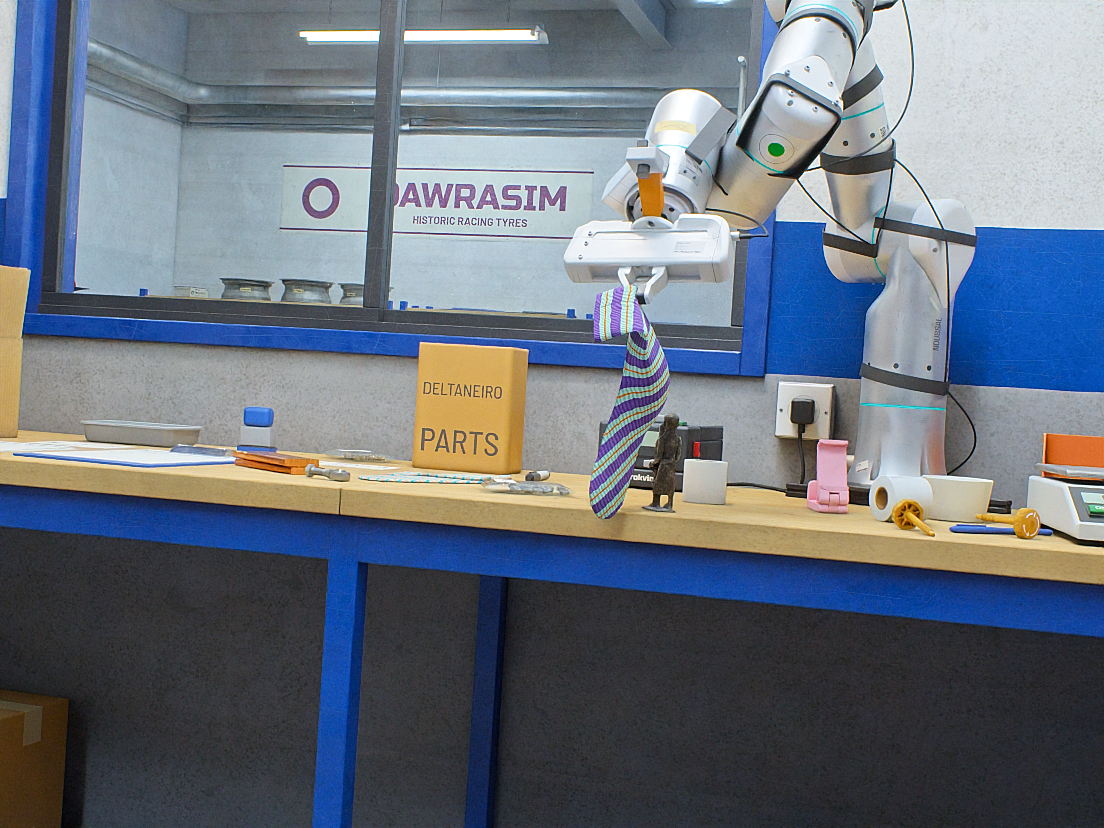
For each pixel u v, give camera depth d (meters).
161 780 2.666
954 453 2.284
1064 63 2.241
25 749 2.519
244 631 2.621
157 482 1.900
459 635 2.508
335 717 1.851
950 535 1.685
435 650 2.520
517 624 2.480
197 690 2.646
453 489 1.913
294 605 2.594
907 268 2.102
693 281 1.705
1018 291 2.258
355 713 1.872
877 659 2.315
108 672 2.697
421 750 2.527
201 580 2.645
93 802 2.704
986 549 1.615
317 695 2.581
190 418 2.652
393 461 2.481
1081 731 2.231
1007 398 2.262
